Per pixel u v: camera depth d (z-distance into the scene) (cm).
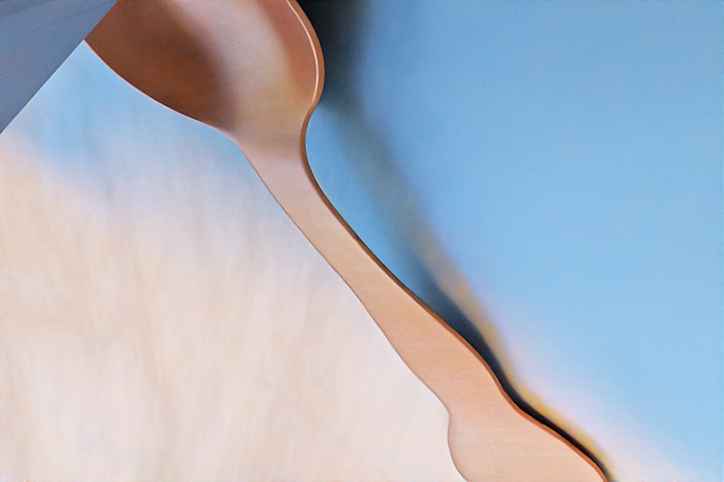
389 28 10.4
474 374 12.6
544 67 10.2
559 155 10.7
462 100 10.7
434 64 10.5
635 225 11.0
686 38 9.6
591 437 13.0
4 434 17.2
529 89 10.4
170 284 13.8
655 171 10.5
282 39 10.7
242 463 15.7
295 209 11.2
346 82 11.0
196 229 13.0
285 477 15.5
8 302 15.1
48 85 12.3
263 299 13.4
